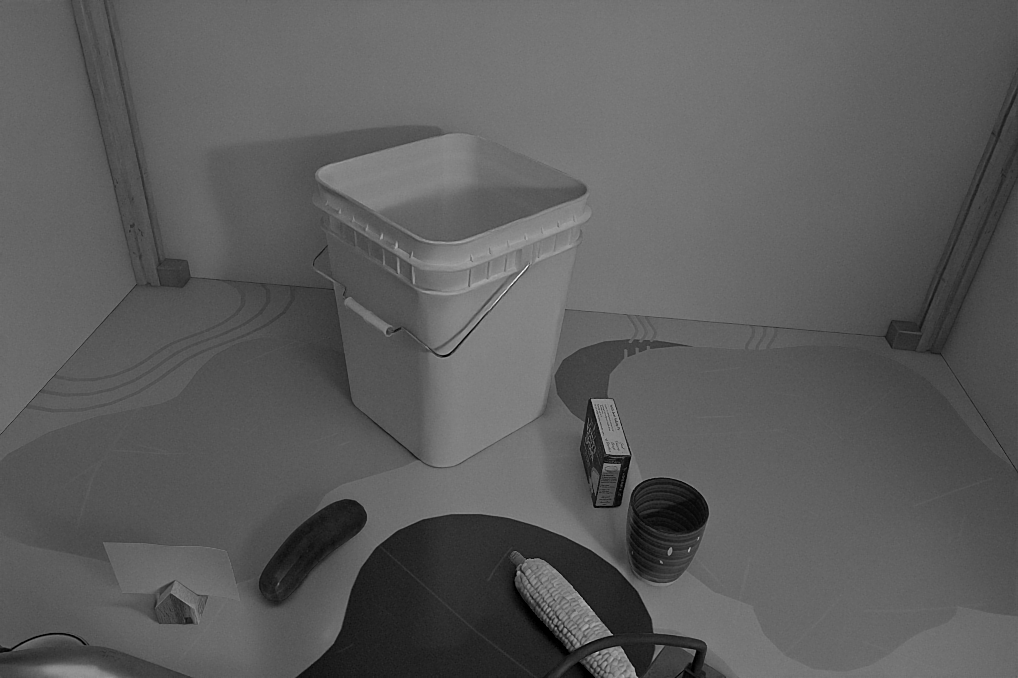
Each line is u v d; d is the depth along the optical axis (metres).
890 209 1.247
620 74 1.165
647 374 1.246
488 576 0.909
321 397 1.157
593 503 1.007
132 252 1.346
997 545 0.990
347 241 0.957
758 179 1.236
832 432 1.154
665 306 1.373
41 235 1.107
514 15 1.131
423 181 1.105
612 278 1.351
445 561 0.923
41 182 1.097
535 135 1.224
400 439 1.074
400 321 0.944
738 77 1.155
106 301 1.290
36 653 0.310
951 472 1.096
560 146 1.231
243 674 0.794
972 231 1.215
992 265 1.209
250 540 0.934
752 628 0.871
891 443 1.140
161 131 1.266
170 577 0.820
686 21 1.118
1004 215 1.189
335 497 0.997
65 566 0.889
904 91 1.148
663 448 1.105
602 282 1.356
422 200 1.117
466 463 1.060
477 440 1.057
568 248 0.976
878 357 1.320
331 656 0.815
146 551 0.793
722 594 0.906
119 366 1.191
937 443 1.146
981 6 1.080
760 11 1.104
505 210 1.106
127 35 1.187
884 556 0.965
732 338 1.344
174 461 1.034
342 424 1.111
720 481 1.057
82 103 1.176
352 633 0.839
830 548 0.971
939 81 1.137
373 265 0.938
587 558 0.938
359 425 1.111
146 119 1.257
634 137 1.215
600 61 1.157
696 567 0.936
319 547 0.887
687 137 1.209
